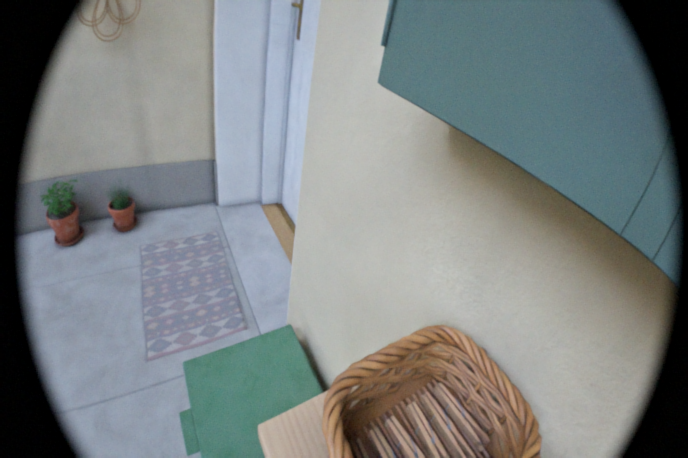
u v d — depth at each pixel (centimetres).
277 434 26.8
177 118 154.7
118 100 134.1
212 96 159.2
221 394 64.8
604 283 23.0
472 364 31.3
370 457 26.0
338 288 64.3
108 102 131.8
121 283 128.4
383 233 48.2
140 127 146.3
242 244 166.4
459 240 35.8
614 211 13.1
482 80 18.2
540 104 15.4
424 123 37.8
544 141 15.6
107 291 123.2
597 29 12.2
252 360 72.8
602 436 23.5
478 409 30.3
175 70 142.4
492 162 30.7
